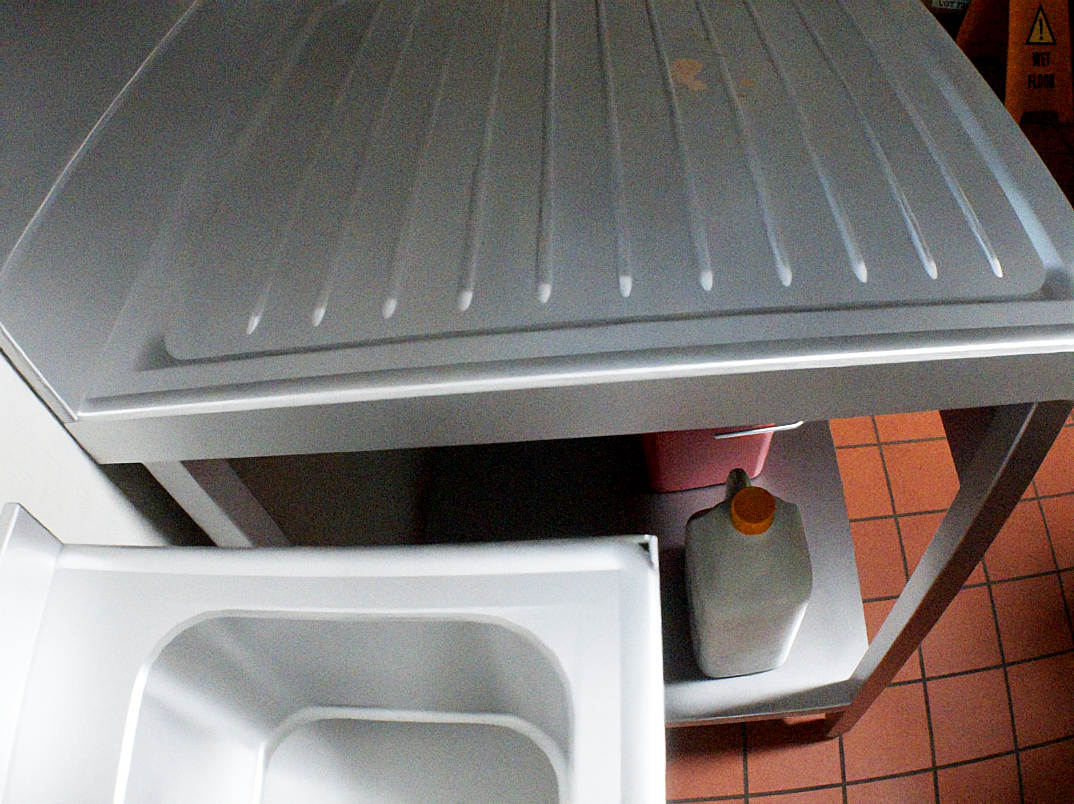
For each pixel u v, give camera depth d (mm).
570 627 347
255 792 431
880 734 1047
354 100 623
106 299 480
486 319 440
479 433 433
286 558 390
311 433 440
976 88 507
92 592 396
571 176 507
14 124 389
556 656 340
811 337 388
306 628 381
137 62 521
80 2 439
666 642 1010
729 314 406
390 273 475
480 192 508
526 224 484
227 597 383
